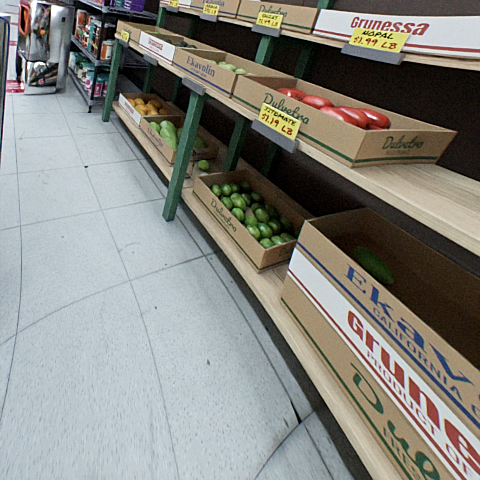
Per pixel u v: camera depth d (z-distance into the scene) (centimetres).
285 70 137.6
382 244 85.5
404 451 67.1
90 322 79.3
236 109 84.8
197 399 74.2
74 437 67.9
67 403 69.9
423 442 65.1
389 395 66.6
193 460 69.7
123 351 76.1
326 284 70.8
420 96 97.0
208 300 90.2
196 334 82.2
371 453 68.5
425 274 81.2
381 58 76.8
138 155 160.4
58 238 100.0
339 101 85.4
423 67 96.9
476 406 59.8
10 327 77.1
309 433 78.4
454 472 63.6
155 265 97.1
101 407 70.2
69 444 67.5
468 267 94.9
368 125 68.2
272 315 78.7
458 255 95.4
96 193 125.0
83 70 226.5
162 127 157.5
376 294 64.4
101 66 228.9
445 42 69.9
